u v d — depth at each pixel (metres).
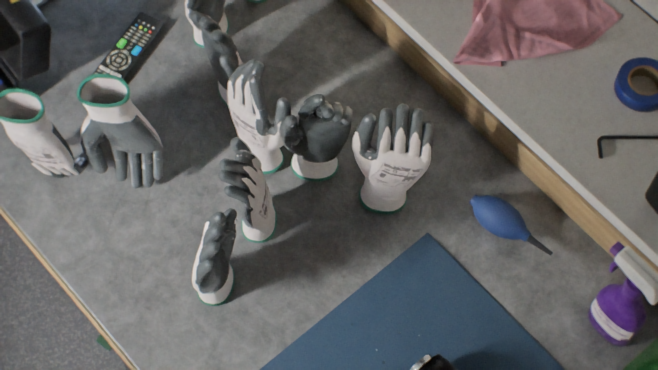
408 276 1.930
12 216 1.971
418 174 1.878
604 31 1.500
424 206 1.989
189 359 1.865
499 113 1.454
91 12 2.153
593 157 1.421
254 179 1.805
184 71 2.101
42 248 1.946
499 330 1.891
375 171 1.894
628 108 1.451
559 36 1.495
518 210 1.988
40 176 2.004
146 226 1.966
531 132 1.435
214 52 1.949
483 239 1.963
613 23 1.505
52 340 2.820
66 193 1.991
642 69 1.460
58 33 2.132
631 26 1.505
